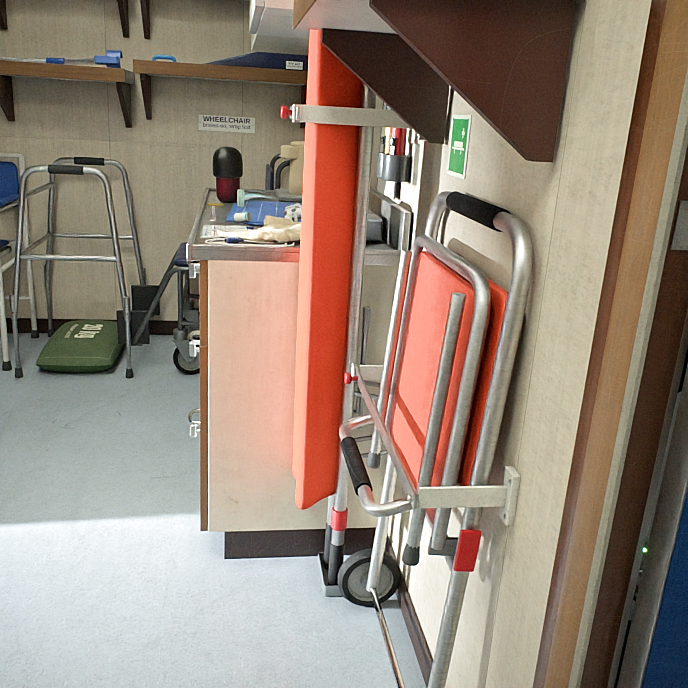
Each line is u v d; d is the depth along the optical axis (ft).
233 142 10.997
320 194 4.638
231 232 5.604
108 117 10.642
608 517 2.566
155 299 9.690
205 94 10.727
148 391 9.426
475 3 2.731
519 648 3.319
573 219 2.839
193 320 11.389
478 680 3.856
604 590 2.719
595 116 2.676
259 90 10.816
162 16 10.321
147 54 10.449
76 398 9.070
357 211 4.775
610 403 2.495
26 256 9.206
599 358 2.537
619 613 2.765
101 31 10.272
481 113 2.886
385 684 4.796
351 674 4.865
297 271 5.339
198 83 10.666
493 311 3.364
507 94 2.854
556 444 2.965
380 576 5.481
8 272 11.131
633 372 2.406
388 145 5.436
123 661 4.858
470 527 3.487
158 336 11.673
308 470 5.184
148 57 10.463
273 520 5.969
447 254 3.781
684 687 2.717
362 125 4.532
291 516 5.981
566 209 2.900
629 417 2.446
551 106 2.893
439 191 4.688
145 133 10.780
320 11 3.527
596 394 2.552
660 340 2.417
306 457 5.143
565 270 2.903
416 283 4.396
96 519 6.483
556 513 2.958
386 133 5.428
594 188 2.677
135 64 9.663
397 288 4.433
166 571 5.820
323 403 5.143
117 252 9.350
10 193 10.481
